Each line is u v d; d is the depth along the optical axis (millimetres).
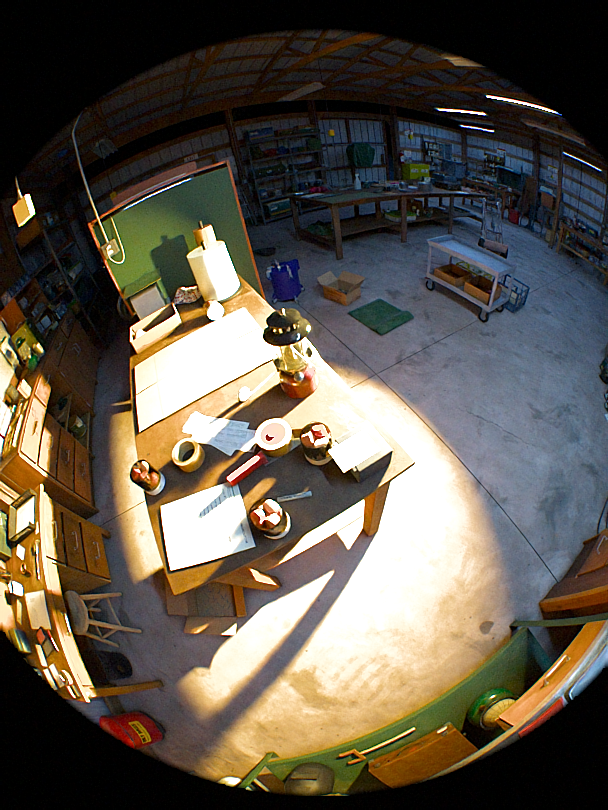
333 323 2652
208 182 1312
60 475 1392
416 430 1859
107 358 3002
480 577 1225
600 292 2920
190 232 1514
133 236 1300
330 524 1333
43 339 1759
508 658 748
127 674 888
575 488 1367
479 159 5657
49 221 1735
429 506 1541
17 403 1316
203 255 1244
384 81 2881
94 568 1160
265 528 663
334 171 5467
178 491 820
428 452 1751
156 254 1487
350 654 1090
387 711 819
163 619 1237
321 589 1340
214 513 762
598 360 2005
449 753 374
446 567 1308
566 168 3110
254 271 1989
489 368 2105
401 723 651
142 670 972
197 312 1464
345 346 2433
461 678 864
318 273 3349
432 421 1883
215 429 945
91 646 986
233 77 2029
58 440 1664
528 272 3171
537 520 1330
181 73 1299
